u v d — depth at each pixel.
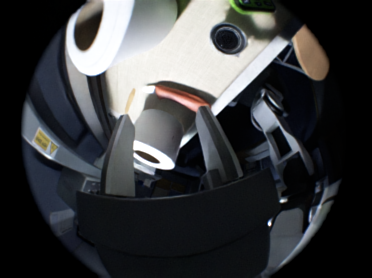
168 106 0.235
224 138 0.056
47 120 0.117
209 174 0.051
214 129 0.061
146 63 0.156
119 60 0.080
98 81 0.203
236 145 1.628
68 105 0.238
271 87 0.496
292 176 0.208
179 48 0.125
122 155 0.056
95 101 0.281
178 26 0.093
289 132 0.273
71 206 0.124
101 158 0.440
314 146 0.847
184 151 2.270
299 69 0.202
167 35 0.108
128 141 0.068
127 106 0.263
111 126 0.408
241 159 1.543
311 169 0.136
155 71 0.168
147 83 0.194
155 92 0.196
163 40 0.116
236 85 0.152
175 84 0.184
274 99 0.322
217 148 0.053
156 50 0.132
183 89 0.190
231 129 1.373
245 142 1.502
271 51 0.077
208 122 0.065
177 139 0.246
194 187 4.026
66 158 0.133
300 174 0.178
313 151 0.796
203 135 0.074
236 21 0.063
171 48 0.127
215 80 0.157
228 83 0.154
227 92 0.170
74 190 0.166
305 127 0.769
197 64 0.143
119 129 0.059
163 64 0.154
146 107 0.255
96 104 0.296
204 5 0.054
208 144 0.065
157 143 0.201
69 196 0.139
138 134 0.199
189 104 0.187
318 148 0.670
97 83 0.210
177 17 0.079
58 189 0.112
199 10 0.064
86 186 0.218
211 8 0.056
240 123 1.237
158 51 0.134
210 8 0.057
